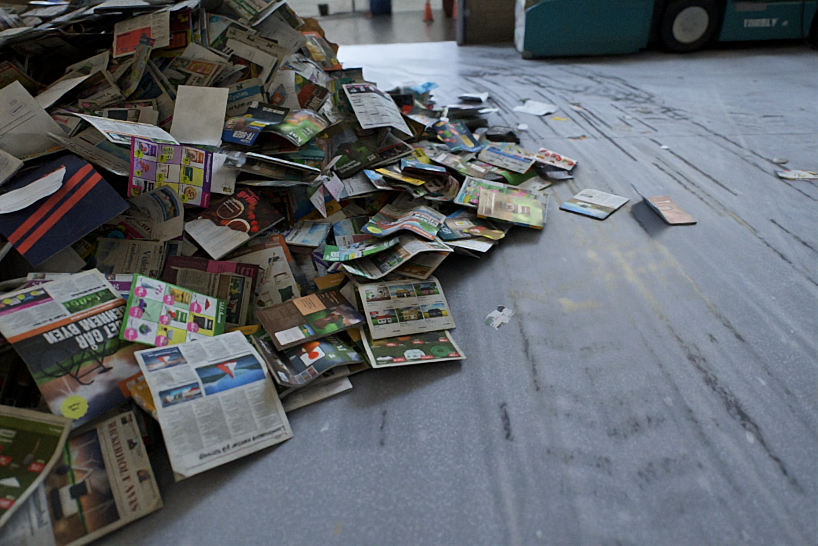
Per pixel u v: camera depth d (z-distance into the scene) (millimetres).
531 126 3525
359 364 1476
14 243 1409
